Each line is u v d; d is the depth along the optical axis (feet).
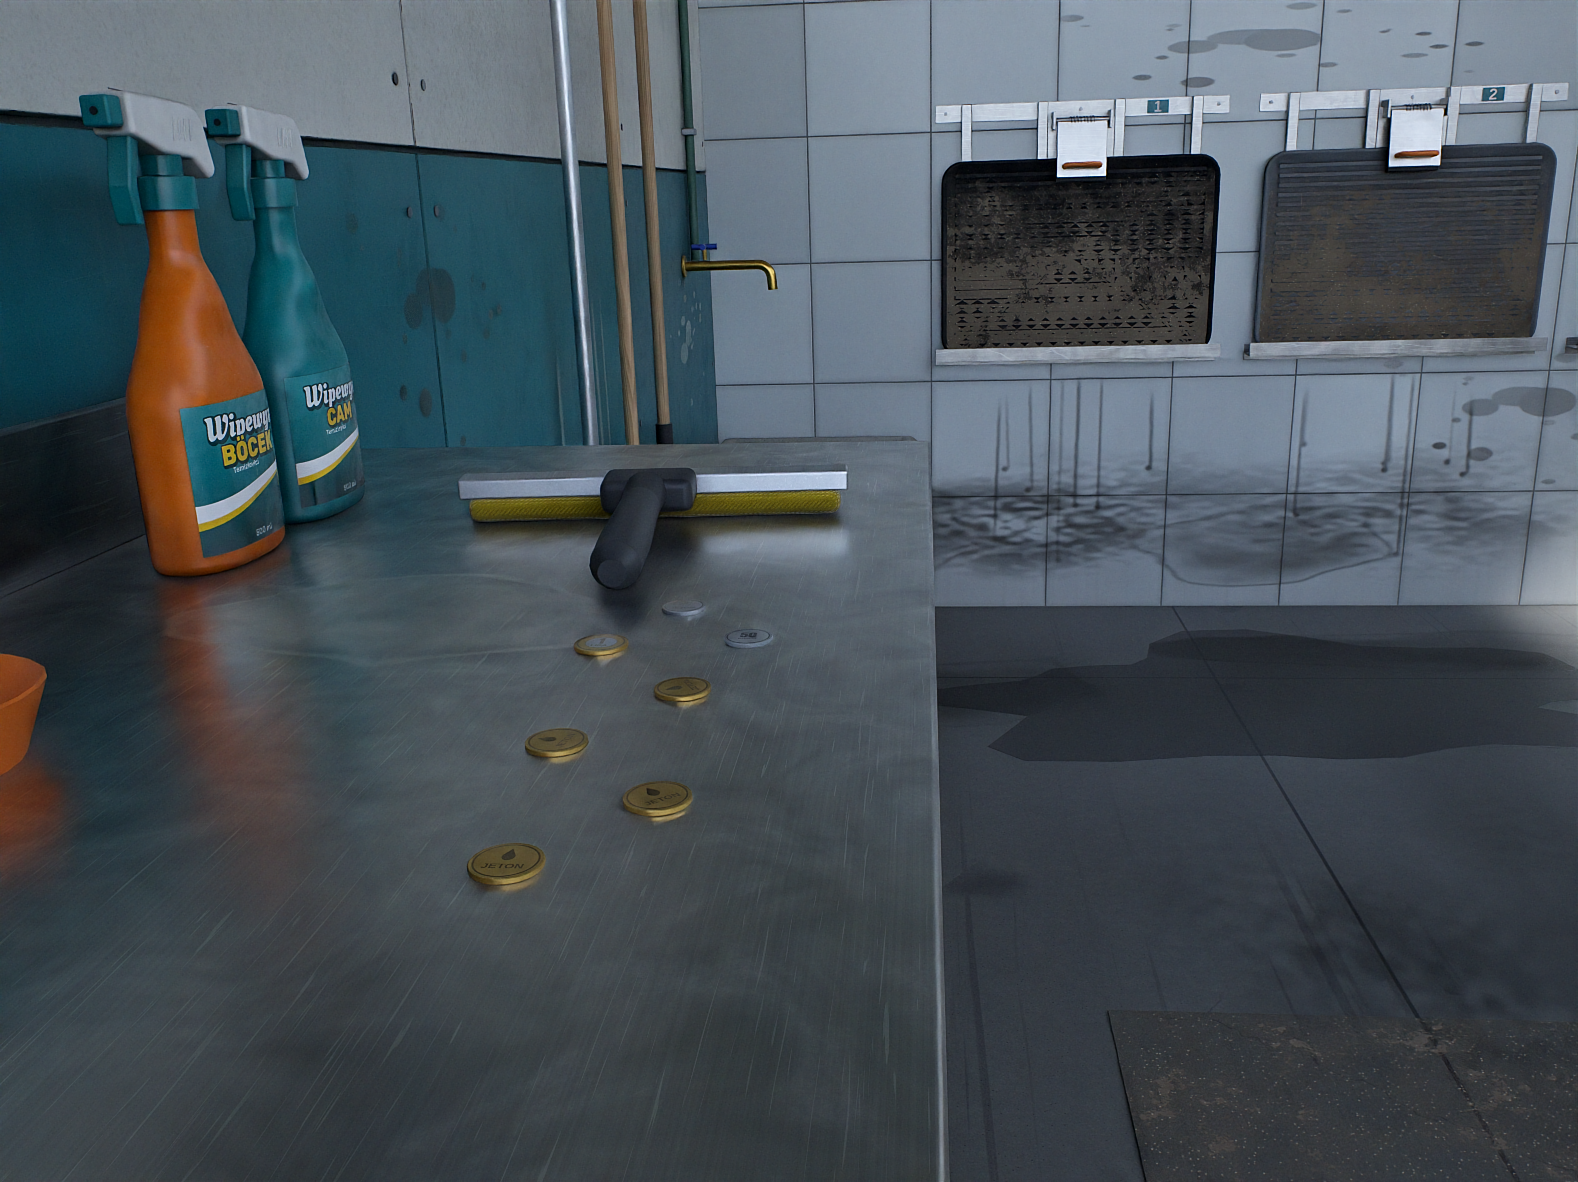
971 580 11.691
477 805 1.575
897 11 10.431
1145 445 11.222
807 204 10.906
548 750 1.708
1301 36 10.228
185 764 1.719
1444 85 10.237
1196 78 10.378
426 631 2.226
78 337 2.804
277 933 1.310
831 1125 1.016
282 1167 0.989
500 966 1.241
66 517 2.680
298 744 1.772
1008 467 11.377
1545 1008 5.864
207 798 1.617
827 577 2.467
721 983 1.203
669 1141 1.004
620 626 2.220
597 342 7.260
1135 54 10.368
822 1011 1.158
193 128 2.568
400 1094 1.066
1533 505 11.079
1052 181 10.591
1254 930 6.545
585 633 2.190
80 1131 1.035
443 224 4.937
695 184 9.944
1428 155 10.101
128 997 1.210
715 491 2.933
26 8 2.644
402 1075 1.090
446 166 4.970
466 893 1.375
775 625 2.201
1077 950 6.422
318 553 2.753
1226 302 10.835
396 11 4.502
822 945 1.259
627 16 8.020
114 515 2.839
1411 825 7.553
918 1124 1.014
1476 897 6.781
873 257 10.980
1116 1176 4.950
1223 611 11.415
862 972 1.214
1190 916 6.688
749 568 2.542
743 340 11.269
